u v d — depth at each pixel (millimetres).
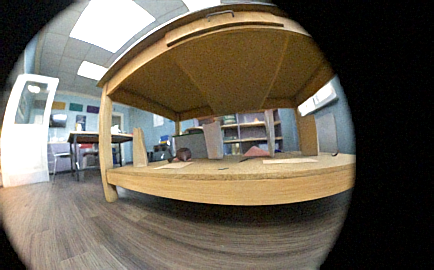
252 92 630
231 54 315
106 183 617
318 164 131
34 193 488
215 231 325
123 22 852
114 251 233
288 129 1690
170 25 253
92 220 390
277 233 197
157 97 1019
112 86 556
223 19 158
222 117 2649
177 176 345
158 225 404
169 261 215
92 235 285
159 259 223
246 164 373
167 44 306
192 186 318
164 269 186
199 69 464
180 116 1505
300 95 487
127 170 507
